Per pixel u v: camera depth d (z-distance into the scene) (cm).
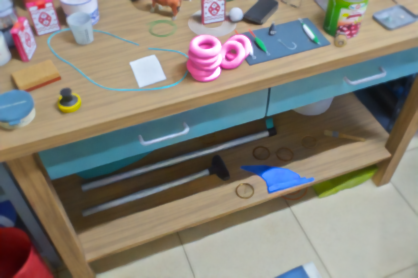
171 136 112.7
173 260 173.4
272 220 185.1
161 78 111.0
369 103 208.7
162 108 105.4
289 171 173.3
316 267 171.8
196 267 171.6
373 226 183.5
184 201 165.1
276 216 186.4
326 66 117.0
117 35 122.3
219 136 185.9
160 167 173.0
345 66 124.2
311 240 179.2
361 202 191.0
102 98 106.3
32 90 108.0
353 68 126.2
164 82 110.1
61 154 107.4
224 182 170.8
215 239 179.4
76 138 102.0
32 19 117.7
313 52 117.9
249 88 111.9
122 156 116.3
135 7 131.1
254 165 175.3
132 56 116.5
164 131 115.4
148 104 105.1
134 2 132.8
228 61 112.2
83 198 165.8
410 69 137.4
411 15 128.2
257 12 125.4
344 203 190.6
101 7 131.1
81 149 108.7
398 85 193.7
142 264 172.3
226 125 123.2
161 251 175.9
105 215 161.2
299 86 122.9
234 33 123.1
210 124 120.3
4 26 113.0
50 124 100.8
